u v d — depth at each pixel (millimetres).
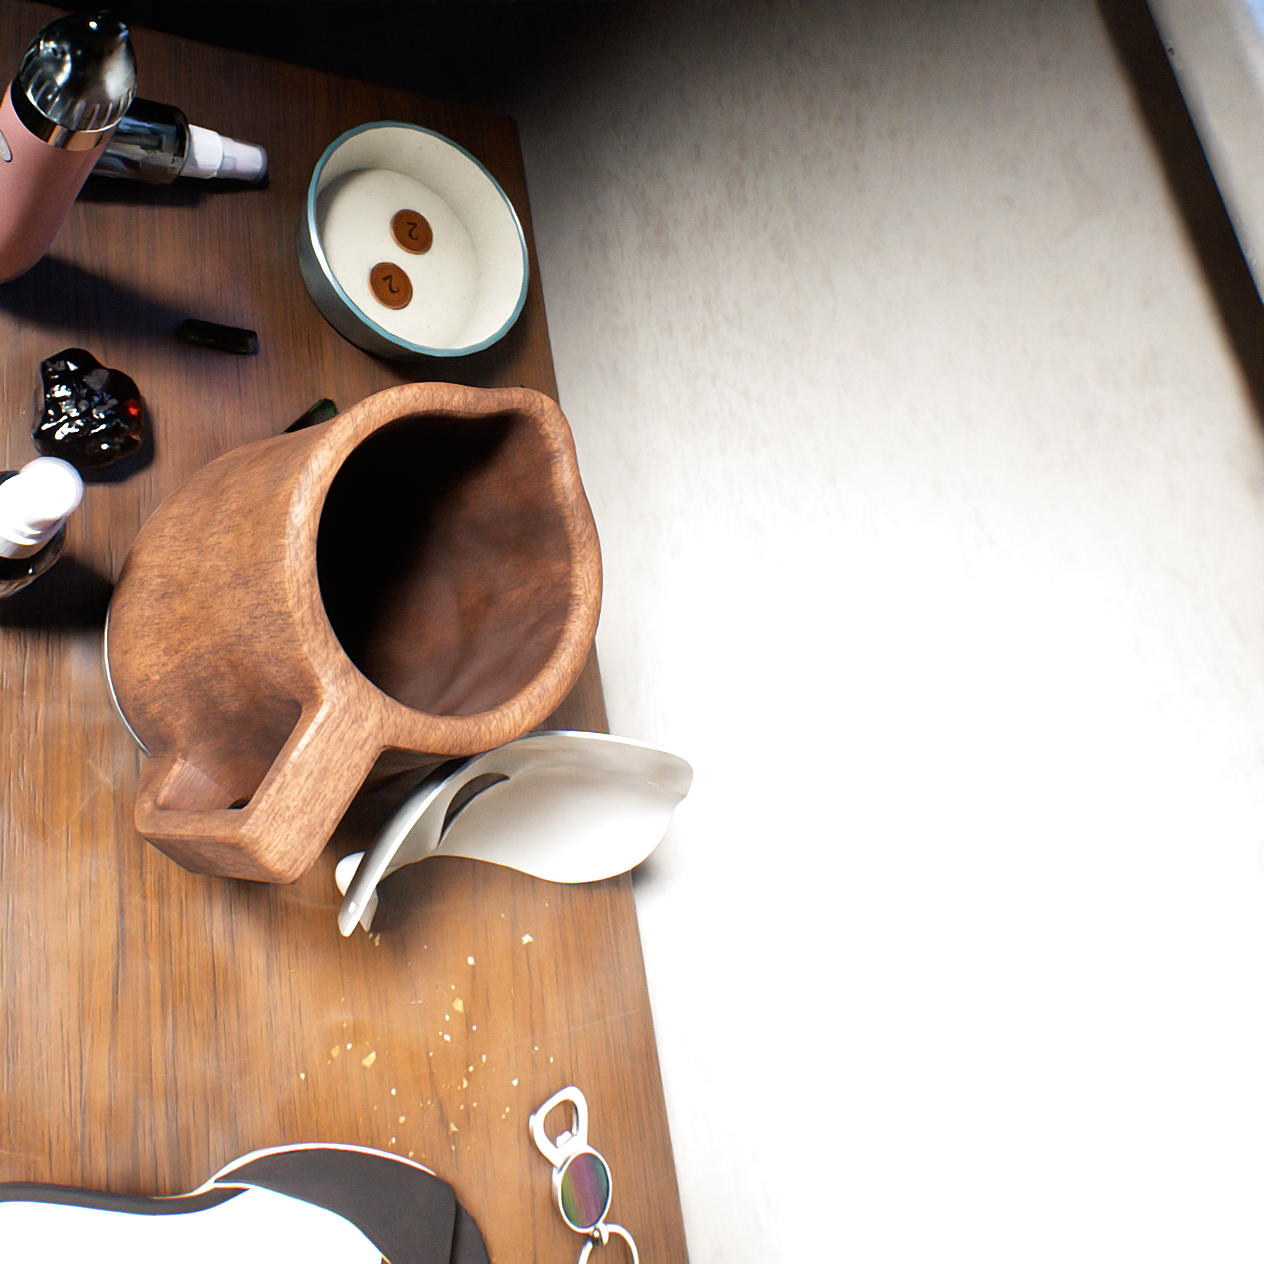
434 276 584
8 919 390
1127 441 398
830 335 511
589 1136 475
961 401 453
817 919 488
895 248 486
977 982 426
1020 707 422
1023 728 420
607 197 652
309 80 594
